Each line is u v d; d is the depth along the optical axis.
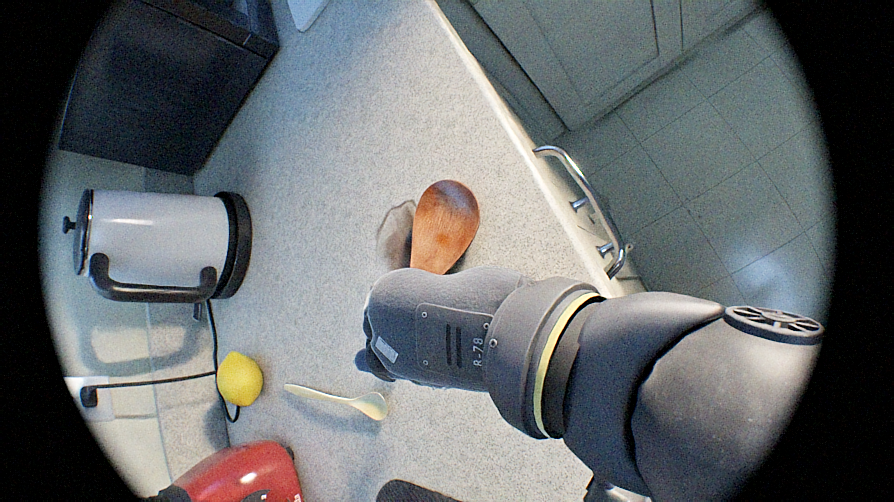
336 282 0.397
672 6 0.710
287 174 0.484
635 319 0.104
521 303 0.129
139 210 0.421
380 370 0.190
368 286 0.367
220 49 0.488
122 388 0.451
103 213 0.386
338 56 0.446
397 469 0.319
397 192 0.357
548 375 0.116
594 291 0.143
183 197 0.487
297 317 0.434
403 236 0.346
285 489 0.371
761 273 0.821
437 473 0.294
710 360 0.082
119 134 0.525
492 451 0.267
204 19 0.439
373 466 0.337
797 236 0.774
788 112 0.801
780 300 0.785
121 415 0.430
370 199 0.379
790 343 0.072
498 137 0.296
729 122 0.896
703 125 0.937
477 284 0.155
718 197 0.901
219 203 0.521
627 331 0.105
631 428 0.110
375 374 0.225
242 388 0.427
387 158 0.371
